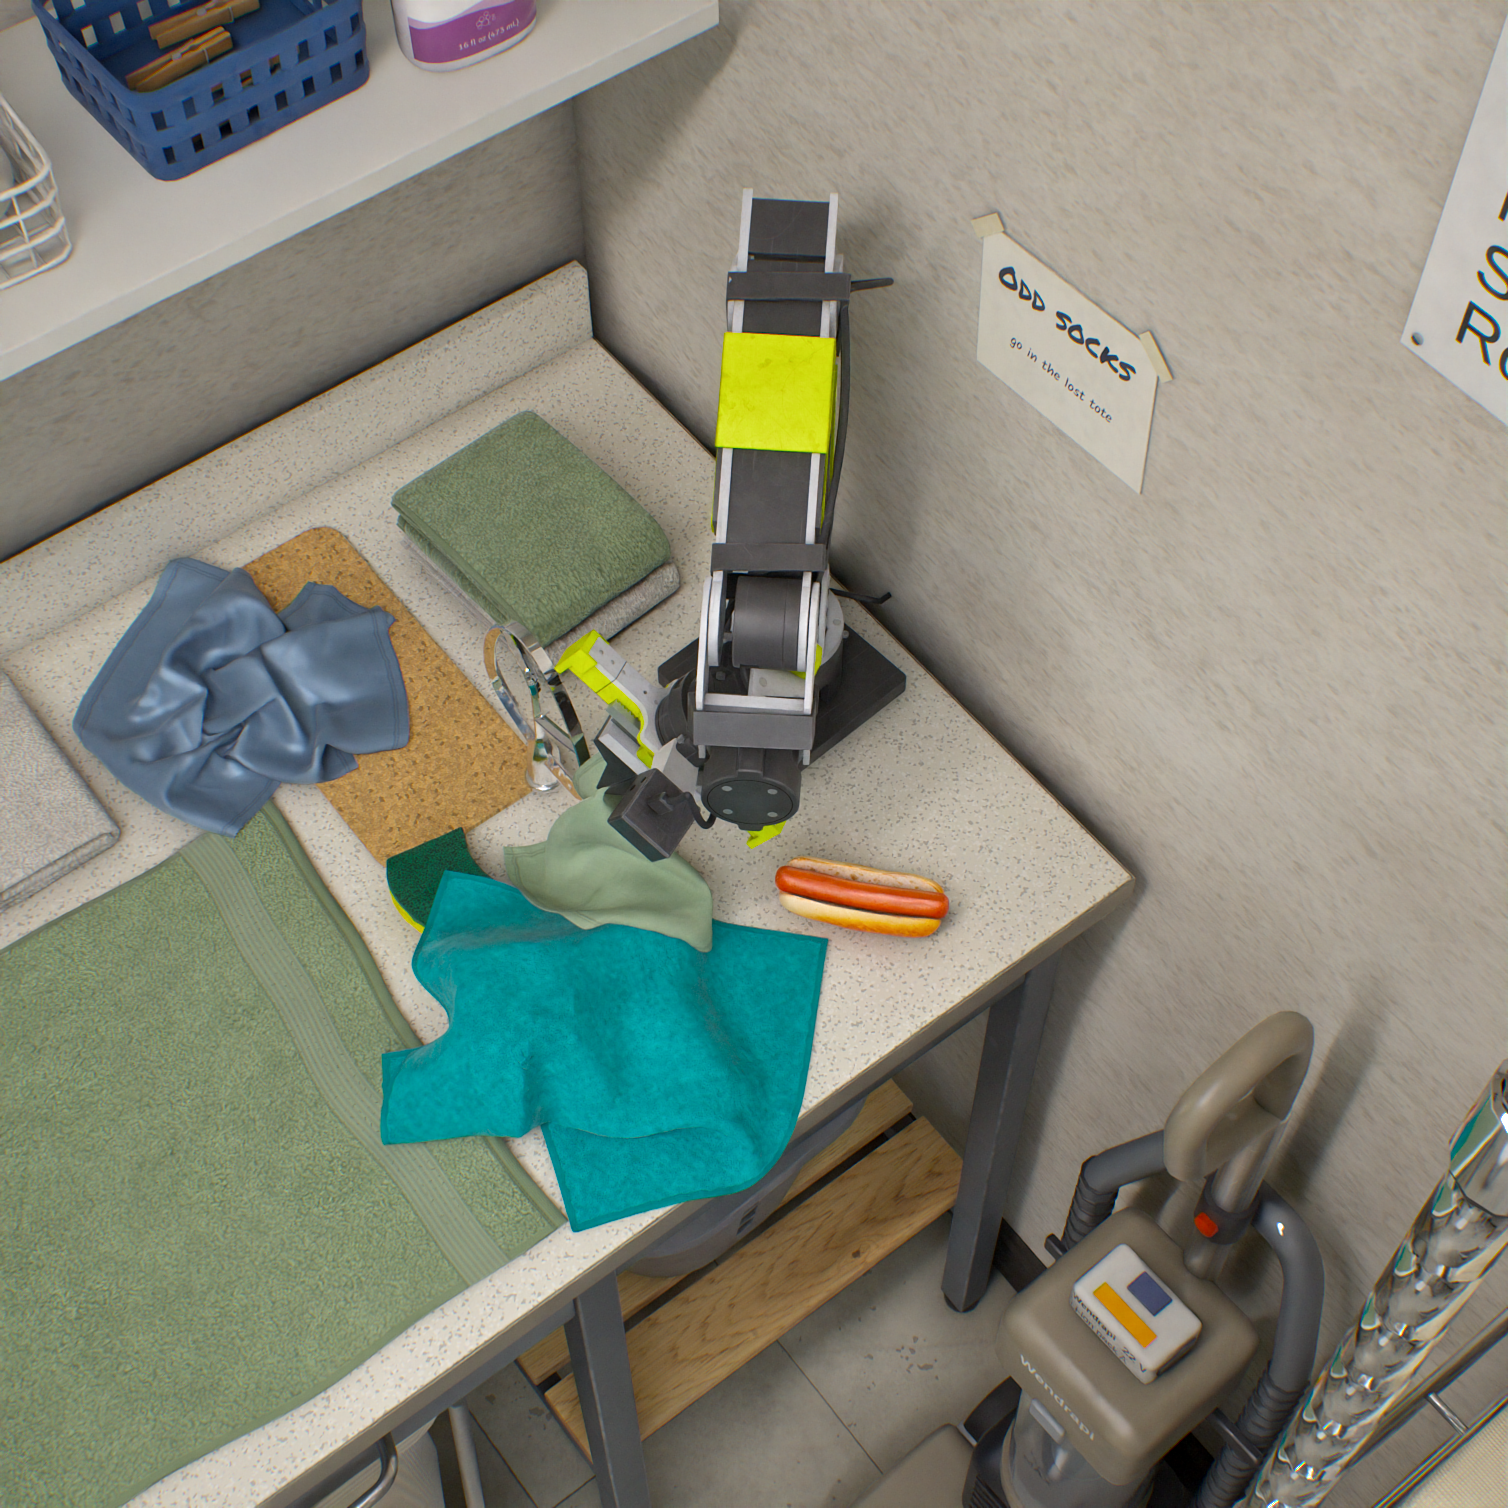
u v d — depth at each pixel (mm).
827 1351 2399
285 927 1647
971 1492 2143
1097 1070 1970
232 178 1368
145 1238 1514
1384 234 1128
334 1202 1528
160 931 1645
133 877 1676
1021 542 1592
